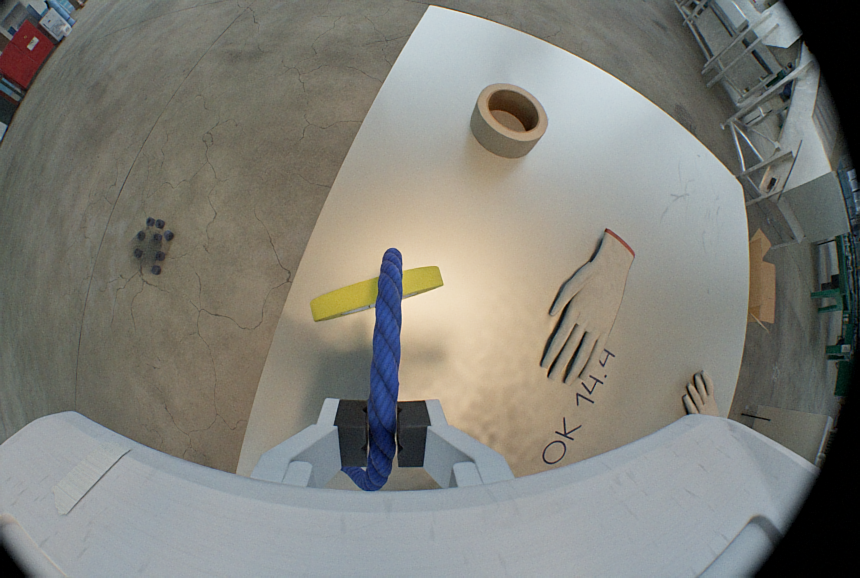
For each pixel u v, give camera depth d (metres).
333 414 0.079
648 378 0.308
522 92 0.328
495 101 0.354
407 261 0.346
